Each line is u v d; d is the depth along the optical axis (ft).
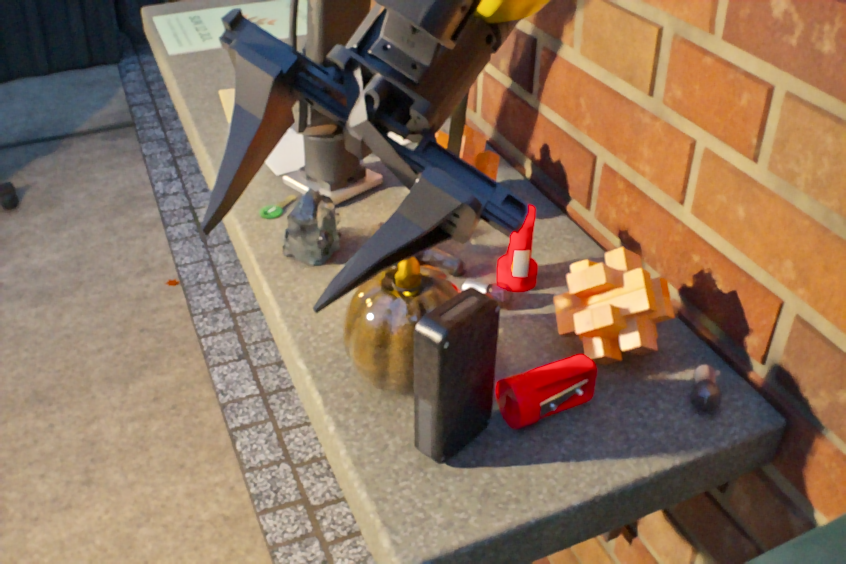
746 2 1.872
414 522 1.759
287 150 3.210
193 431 5.981
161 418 6.080
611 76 2.475
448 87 1.242
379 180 2.983
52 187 9.021
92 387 6.333
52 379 6.391
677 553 2.657
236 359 6.661
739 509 2.299
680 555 2.642
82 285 7.469
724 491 2.372
